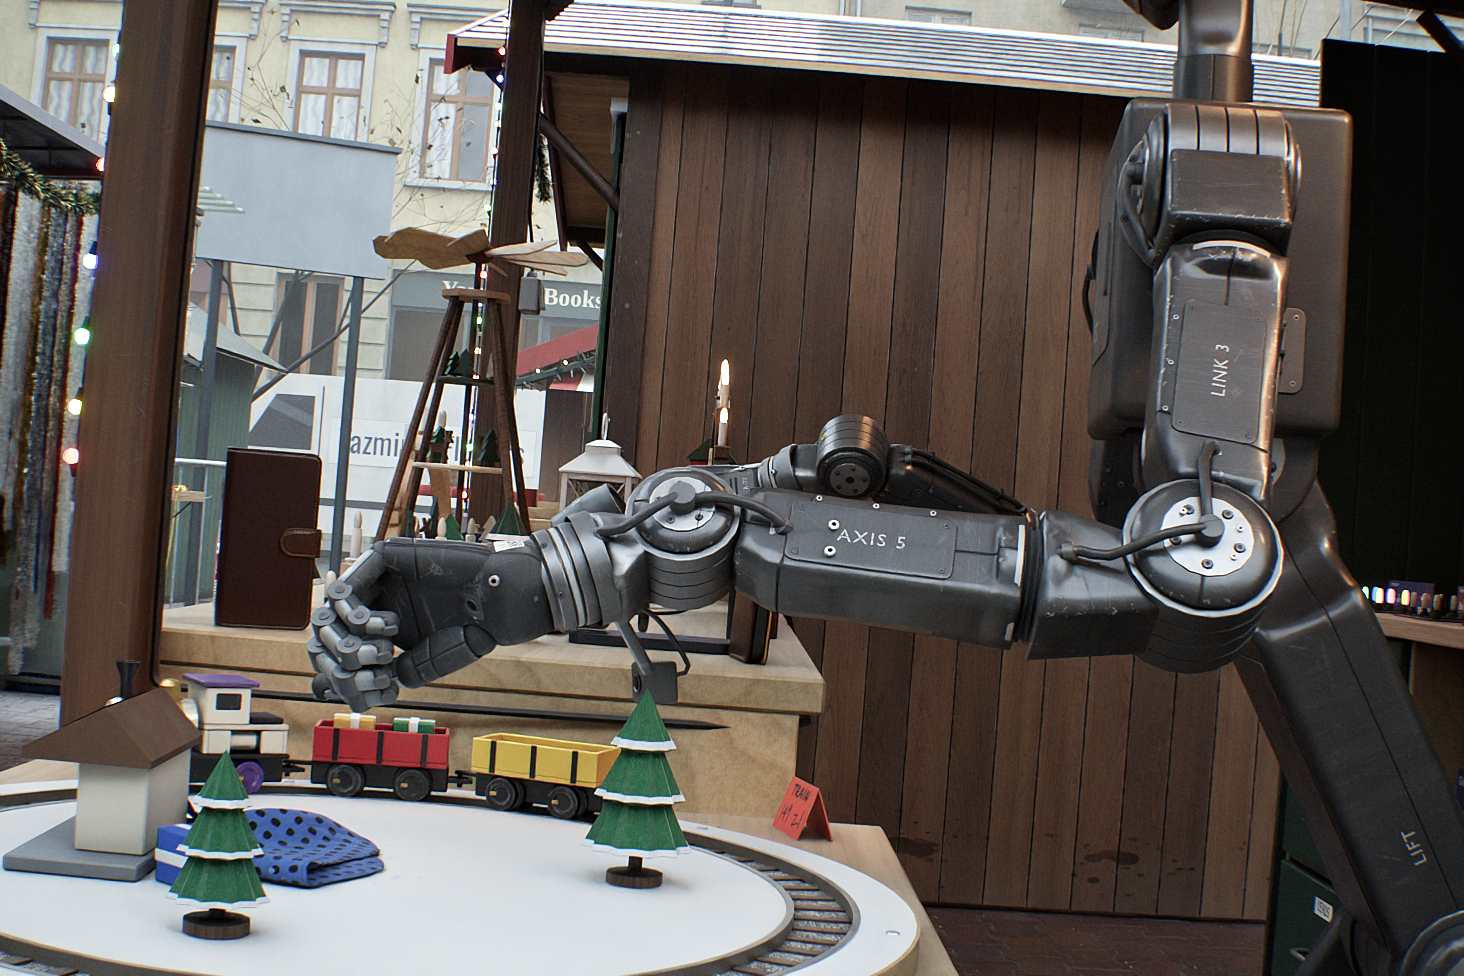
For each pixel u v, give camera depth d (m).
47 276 7.420
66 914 0.815
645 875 0.999
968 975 4.031
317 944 0.809
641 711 1.005
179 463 9.895
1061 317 4.807
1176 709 4.782
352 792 1.211
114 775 0.921
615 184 4.874
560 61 4.845
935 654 4.779
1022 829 4.772
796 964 0.869
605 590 1.004
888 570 1.004
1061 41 6.306
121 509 1.420
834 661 4.776
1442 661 3.084
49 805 1.080
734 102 4.813
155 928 0.808
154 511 1.450
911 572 1.003
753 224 4.805
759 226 4.805
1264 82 5.313
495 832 1.132
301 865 0.919
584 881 1.003
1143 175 1.191
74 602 1.418
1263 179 1.136
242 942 0.799
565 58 4.845
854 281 4.802
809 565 1.007
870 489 1.700
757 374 4.795
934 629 1.026
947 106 4.817
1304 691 1.294
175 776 0.982
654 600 1.047
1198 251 1.119
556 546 1.009
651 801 0.986
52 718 6.946
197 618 1.610
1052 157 4.818
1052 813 4.773
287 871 0.918
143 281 1.424
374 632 0.978
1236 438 1.047
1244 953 4.408
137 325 1.424
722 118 4.811
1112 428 1.388
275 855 0.930
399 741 1.216
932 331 4.802
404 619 1.029
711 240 4.802
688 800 1.486
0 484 7.393
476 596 1.005
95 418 1.421
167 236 1.429
